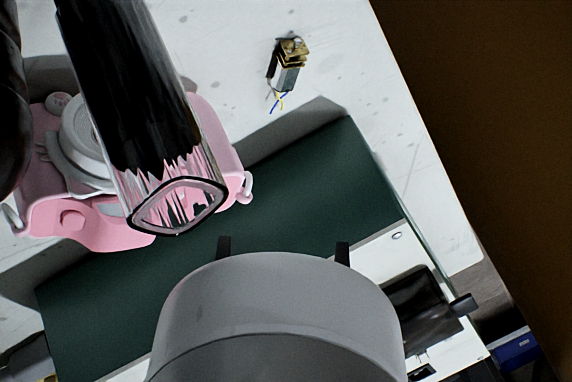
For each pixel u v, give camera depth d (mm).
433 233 672
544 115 1064
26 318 547
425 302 557
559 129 1046
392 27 1354
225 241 292
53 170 363
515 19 1092
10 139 287
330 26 420
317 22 414
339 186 467
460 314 526
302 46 424
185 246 486
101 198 361
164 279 483
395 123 516
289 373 201
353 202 460
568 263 1067
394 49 1376
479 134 1186
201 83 419
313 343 211
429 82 1284
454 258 732
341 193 465
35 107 380
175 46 391
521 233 1151
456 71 1205
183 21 380
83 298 497
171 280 481
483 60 1147
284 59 415
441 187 611
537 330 1226
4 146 285
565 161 1043
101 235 369
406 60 1341
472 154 1220
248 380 199
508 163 1138
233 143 471
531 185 1103
